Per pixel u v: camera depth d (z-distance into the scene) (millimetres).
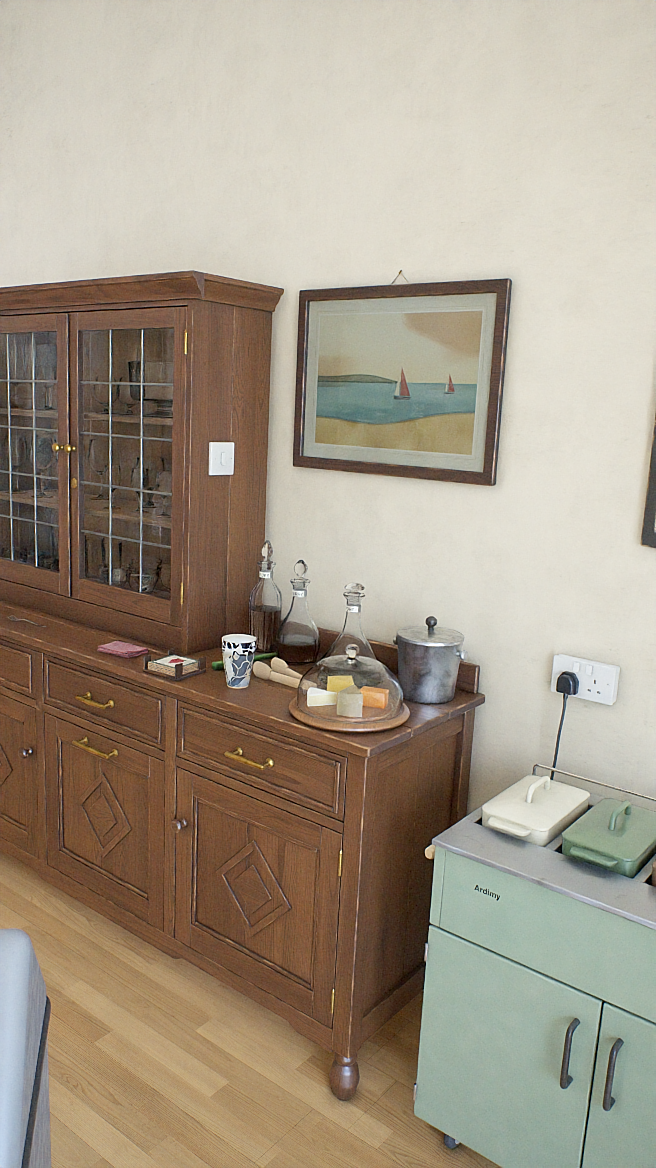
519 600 2103
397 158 2154
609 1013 1538
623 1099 1541
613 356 1892
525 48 1922
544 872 1613
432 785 2113
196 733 2150
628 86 1799
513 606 2115
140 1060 2104
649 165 1795
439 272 2123
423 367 2172
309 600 2509
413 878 2114
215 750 2115
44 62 2930
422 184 2121
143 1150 1847
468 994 1720
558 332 1960
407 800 2030
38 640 2466
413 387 2197
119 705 2325
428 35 2060
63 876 2601
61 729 2506
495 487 2105
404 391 2214
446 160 2074
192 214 2600
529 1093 1661
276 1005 2100
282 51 2324
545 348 1983
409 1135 1919
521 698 2133
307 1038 2049
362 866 1885
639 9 1766
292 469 2486
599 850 1644
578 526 1989
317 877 1965
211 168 2531
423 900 2173
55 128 2937
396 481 2276
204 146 2537
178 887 2270
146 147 2683
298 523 2498
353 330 2286
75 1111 1940
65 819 2569
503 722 2172
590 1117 1587
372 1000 2052
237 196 2484
